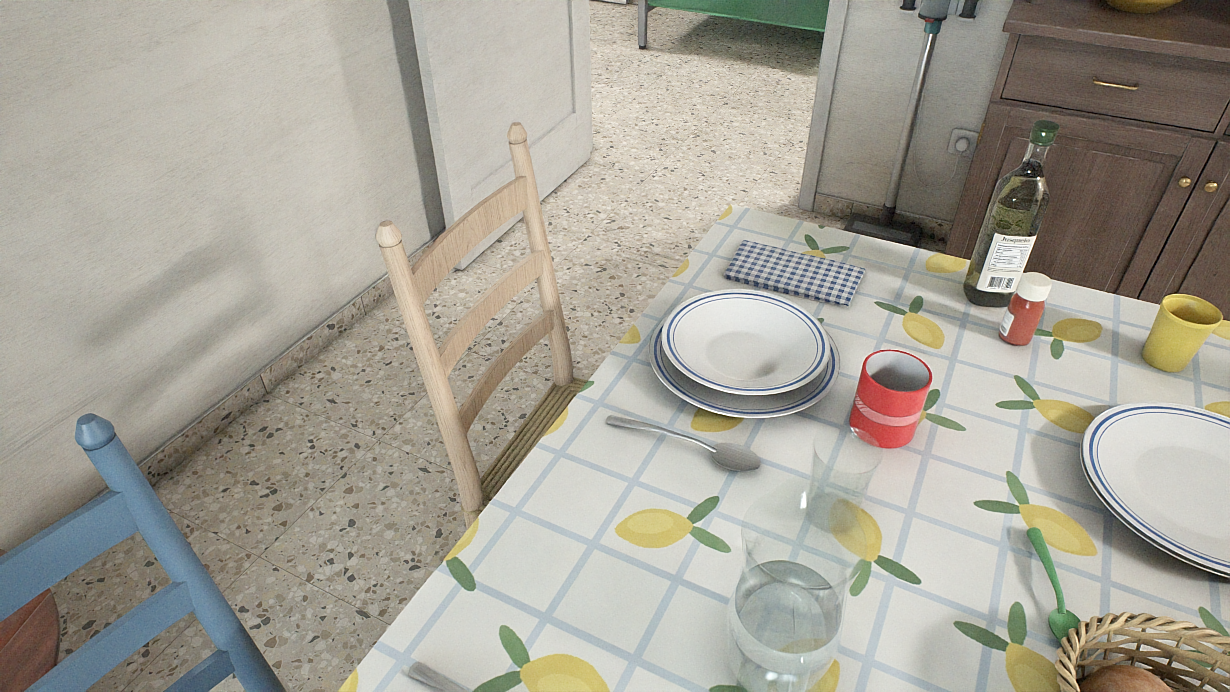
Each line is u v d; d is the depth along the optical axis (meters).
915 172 2.659
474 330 1.230
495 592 0.818
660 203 2.974
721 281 1.252
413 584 1.698
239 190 1.909
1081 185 2.015
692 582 0.826
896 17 2.427
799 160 3.244
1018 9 1.923
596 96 3.776
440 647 0.771
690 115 3.599
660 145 3.359
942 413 1.019
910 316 1.179
